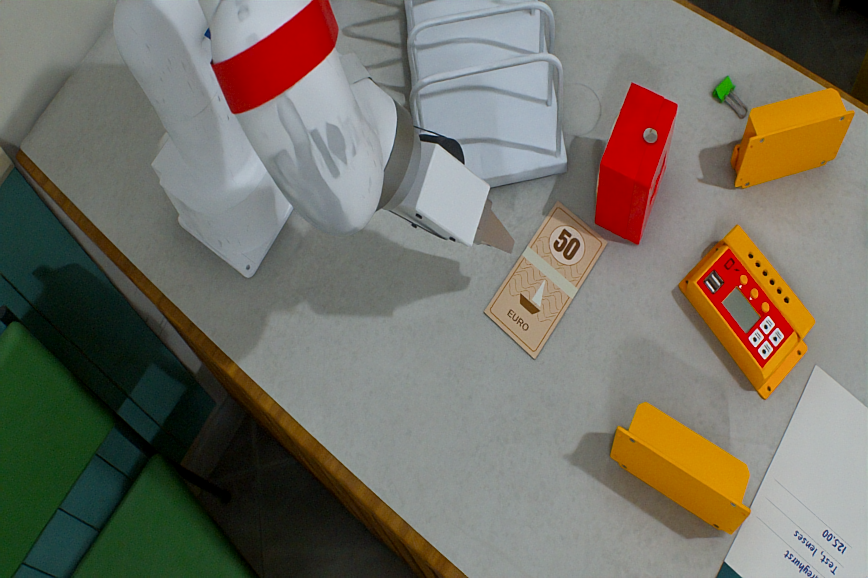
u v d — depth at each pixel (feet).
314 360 2.489
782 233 2.430
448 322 2.476
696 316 2.364
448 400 2.373
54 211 3.474
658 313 2.386
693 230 2.481
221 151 2.372
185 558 3.753
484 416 2.337
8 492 3.232
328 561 5.251
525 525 2.191
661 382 2.298
